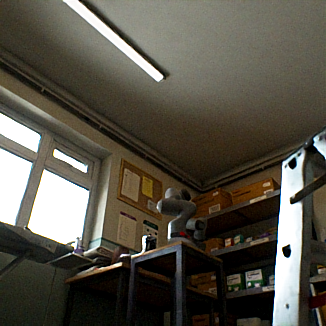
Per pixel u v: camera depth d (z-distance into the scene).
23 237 1.701
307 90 2.980
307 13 2.389
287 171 0.929
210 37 2.569
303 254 0.808
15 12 2.444
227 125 3.390
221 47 2.640
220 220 3.479
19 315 2.010
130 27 2.518
